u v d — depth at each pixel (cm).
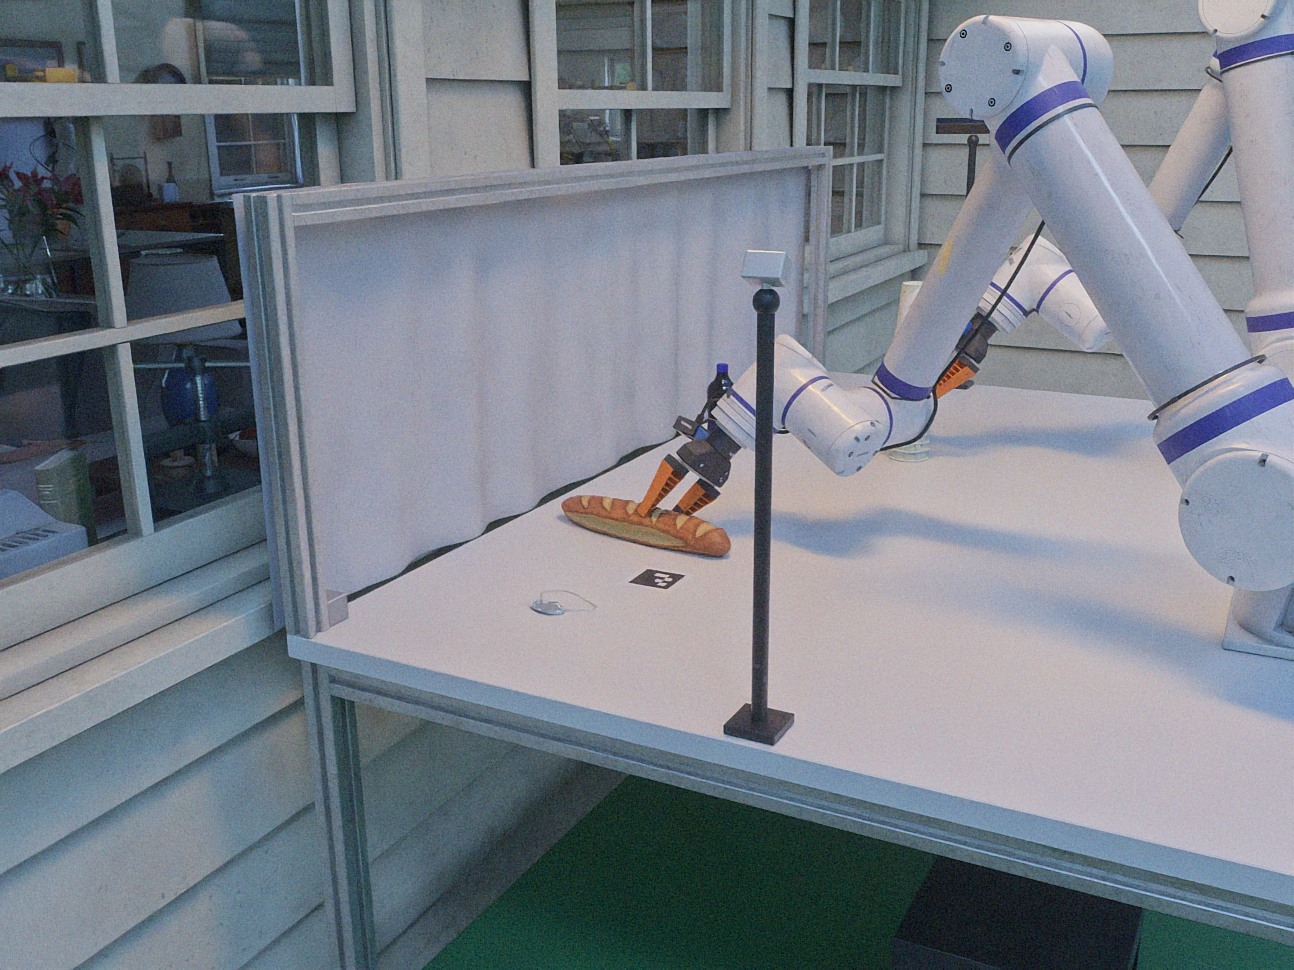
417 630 163.5
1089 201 144.3
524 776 241.2
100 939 151.5
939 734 135.0
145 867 157.4
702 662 153.2
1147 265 141.6
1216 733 134.4
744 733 134.2
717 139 299.6
